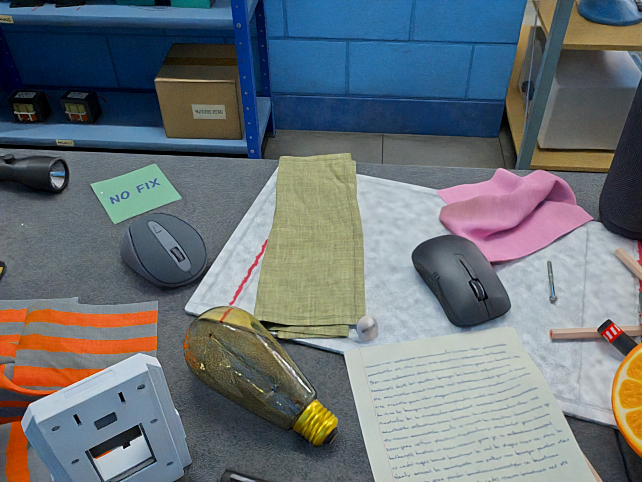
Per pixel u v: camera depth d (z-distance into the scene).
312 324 0.531
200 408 0.482
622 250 0.581
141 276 0.587
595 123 1.800
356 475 0.440
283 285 0.562
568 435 0.446
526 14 2.885
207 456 0.453
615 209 0.592
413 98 2.085
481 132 2.143
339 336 0.523
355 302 0.545
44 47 2.085
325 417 0.445
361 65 2.021
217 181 0.692
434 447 0.454
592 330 0.514
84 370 0.505
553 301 0.545
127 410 0.365
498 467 0.441
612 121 1.792
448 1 1.852
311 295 0.553
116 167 0.715
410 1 1.864
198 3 1.665
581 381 0.489
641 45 1.559
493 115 2.093
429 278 0.549
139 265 0.561
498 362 0.501
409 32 1.930
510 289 0.560
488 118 2.103
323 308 0.542
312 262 0.581
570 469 0.434
